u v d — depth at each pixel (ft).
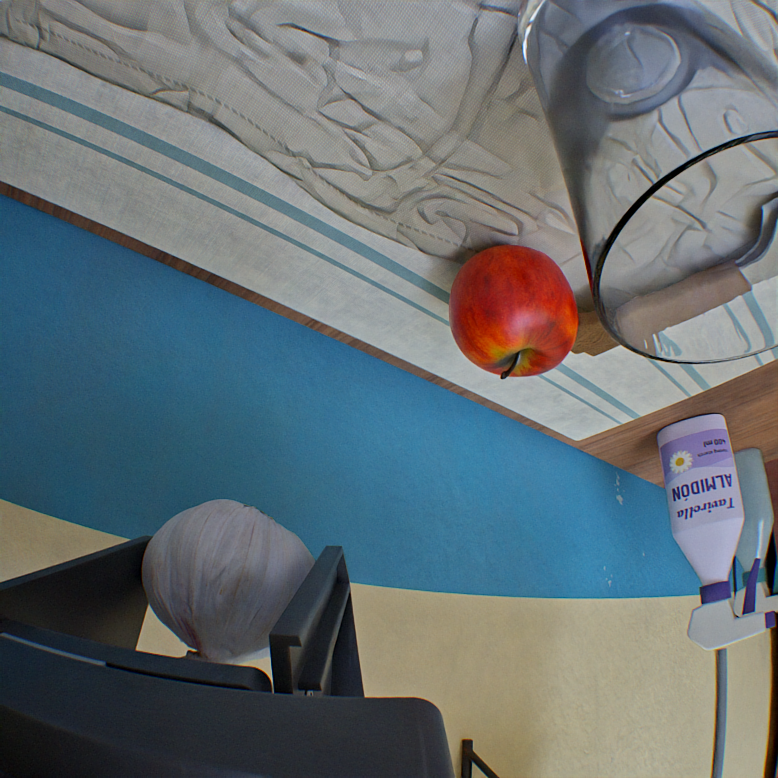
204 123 0.640
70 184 0.708
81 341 0.817
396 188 0.756
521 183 0.737
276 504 0.975
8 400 0.687
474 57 0.554
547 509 1.564
